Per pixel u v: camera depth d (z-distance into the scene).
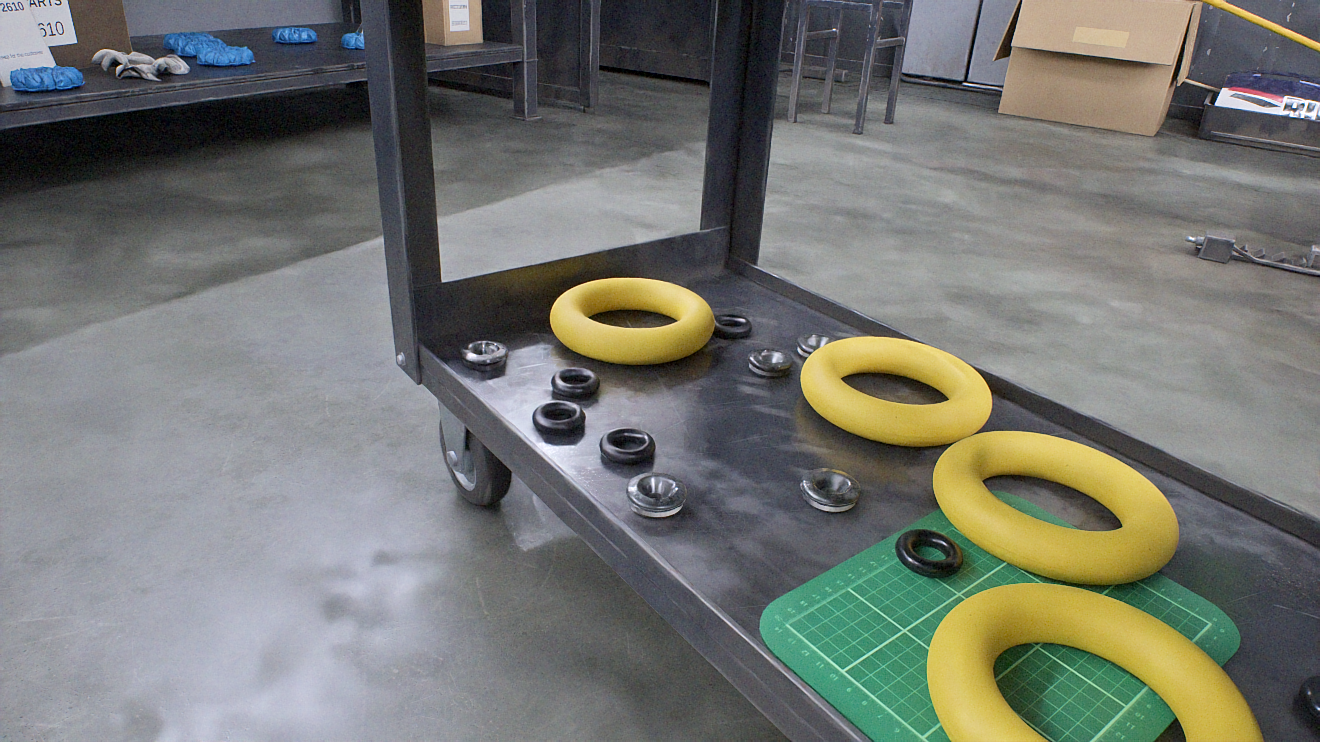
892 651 0.440
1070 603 0.435
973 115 2.835
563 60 2.485
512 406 0.651
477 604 0.669
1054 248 1.570
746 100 0.864
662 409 0.658
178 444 0.847
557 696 0.592
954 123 2.679
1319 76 2.775
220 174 1.740
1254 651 0.453
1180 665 0.401
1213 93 2.937
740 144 0.888
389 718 0.568
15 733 0.538
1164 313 1.305
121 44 1.738
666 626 0.658
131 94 1.492
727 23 0.817
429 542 0.733
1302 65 2.790
